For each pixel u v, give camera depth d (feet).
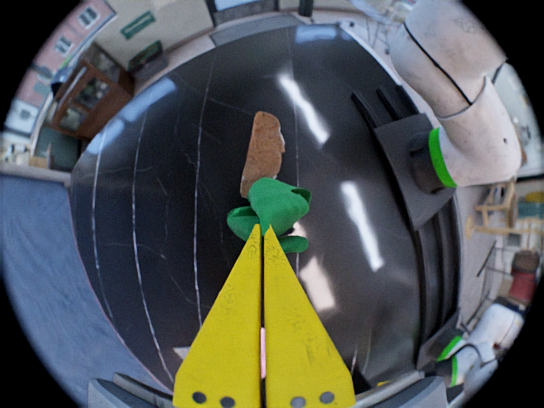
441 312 0.890
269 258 0.253
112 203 1.051
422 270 0.929
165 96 1.055
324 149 1.004
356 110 1.002
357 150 0.996
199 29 3.680
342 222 0.990
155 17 2.080
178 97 1.049
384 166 0.988
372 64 1.005
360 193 0.990
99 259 1.050
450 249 0.943
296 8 3.784
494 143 0.194
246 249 0.271
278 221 0.403
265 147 0.968
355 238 0.985
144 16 1.743
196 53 4.024
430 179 0.756
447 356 0.497
